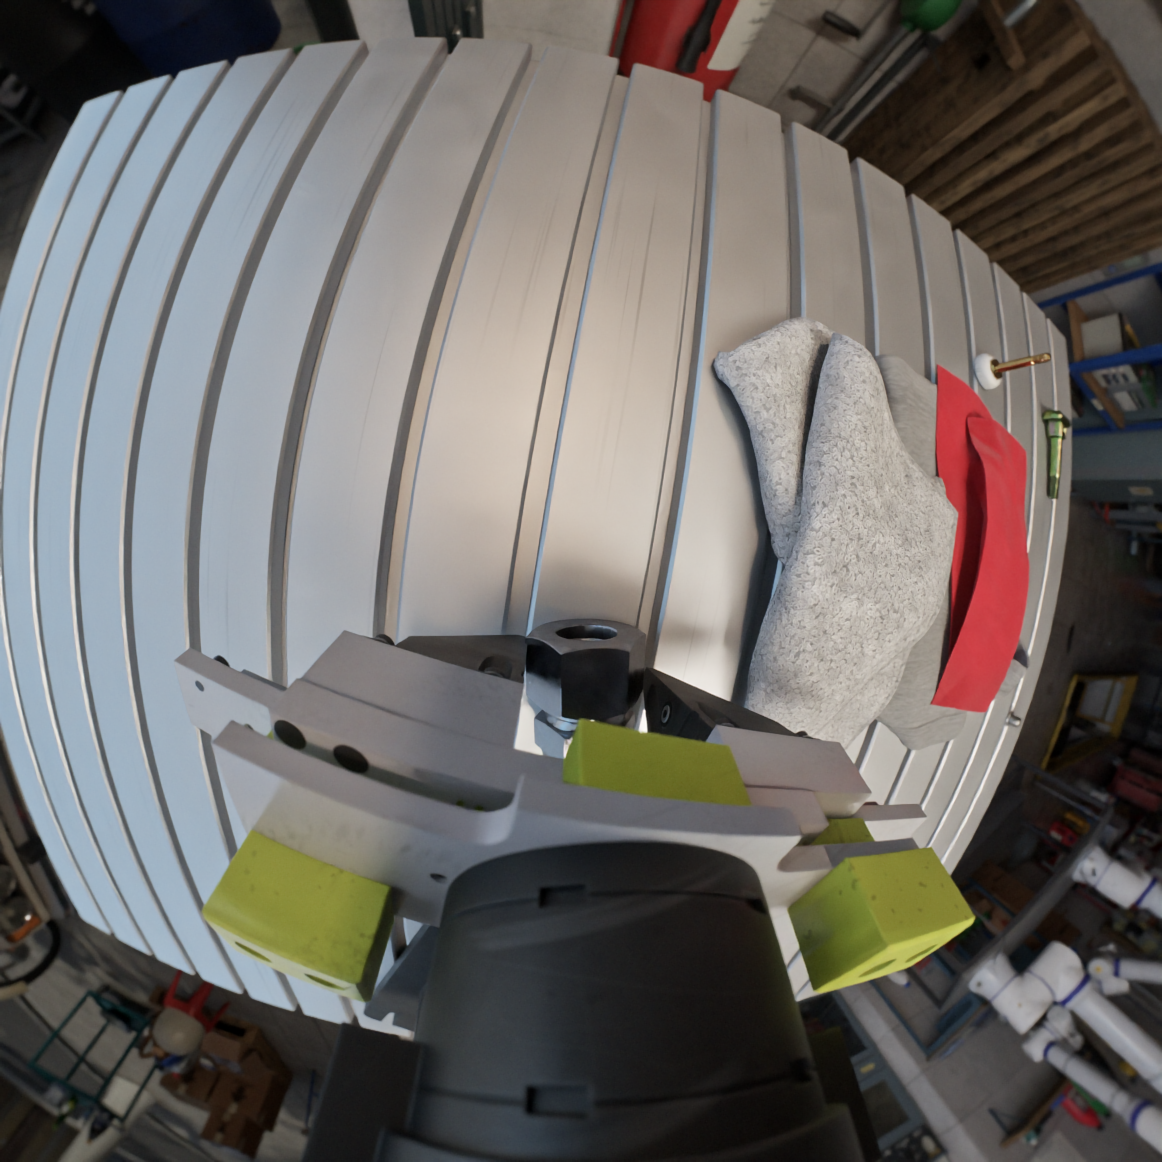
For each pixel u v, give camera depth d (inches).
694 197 5.58
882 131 19.22
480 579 6.11
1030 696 8.95
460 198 5.12
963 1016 30.80
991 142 11.83
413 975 6.71
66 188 3.11
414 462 6.19
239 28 17.36
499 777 2.46
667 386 6.05
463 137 4.86
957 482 6.59
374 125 4.53
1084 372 27.53
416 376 5.73
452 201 5.11
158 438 4.95
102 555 5.00
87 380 4.39
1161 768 73.07
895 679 6.46
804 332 5.50
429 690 3.05
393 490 5.90
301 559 5.70
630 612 6.46
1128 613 69.63
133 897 5.93
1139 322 21.35
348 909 1.99
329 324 5.61
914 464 5.74
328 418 5.46
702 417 6.18
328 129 4.39
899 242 6.14
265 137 4.16
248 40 19.70
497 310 5.56
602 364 5.88
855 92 17.42
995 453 6.17
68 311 4.04
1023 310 7.07
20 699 4.90
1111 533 60.25
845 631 5.24
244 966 6.66
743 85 22.27
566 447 6.00
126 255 4.09
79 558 5.07
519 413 5.84
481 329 5.57
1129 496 36.74
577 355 5.82
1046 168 10.80
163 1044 27.00
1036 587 8.20
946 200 19.25
